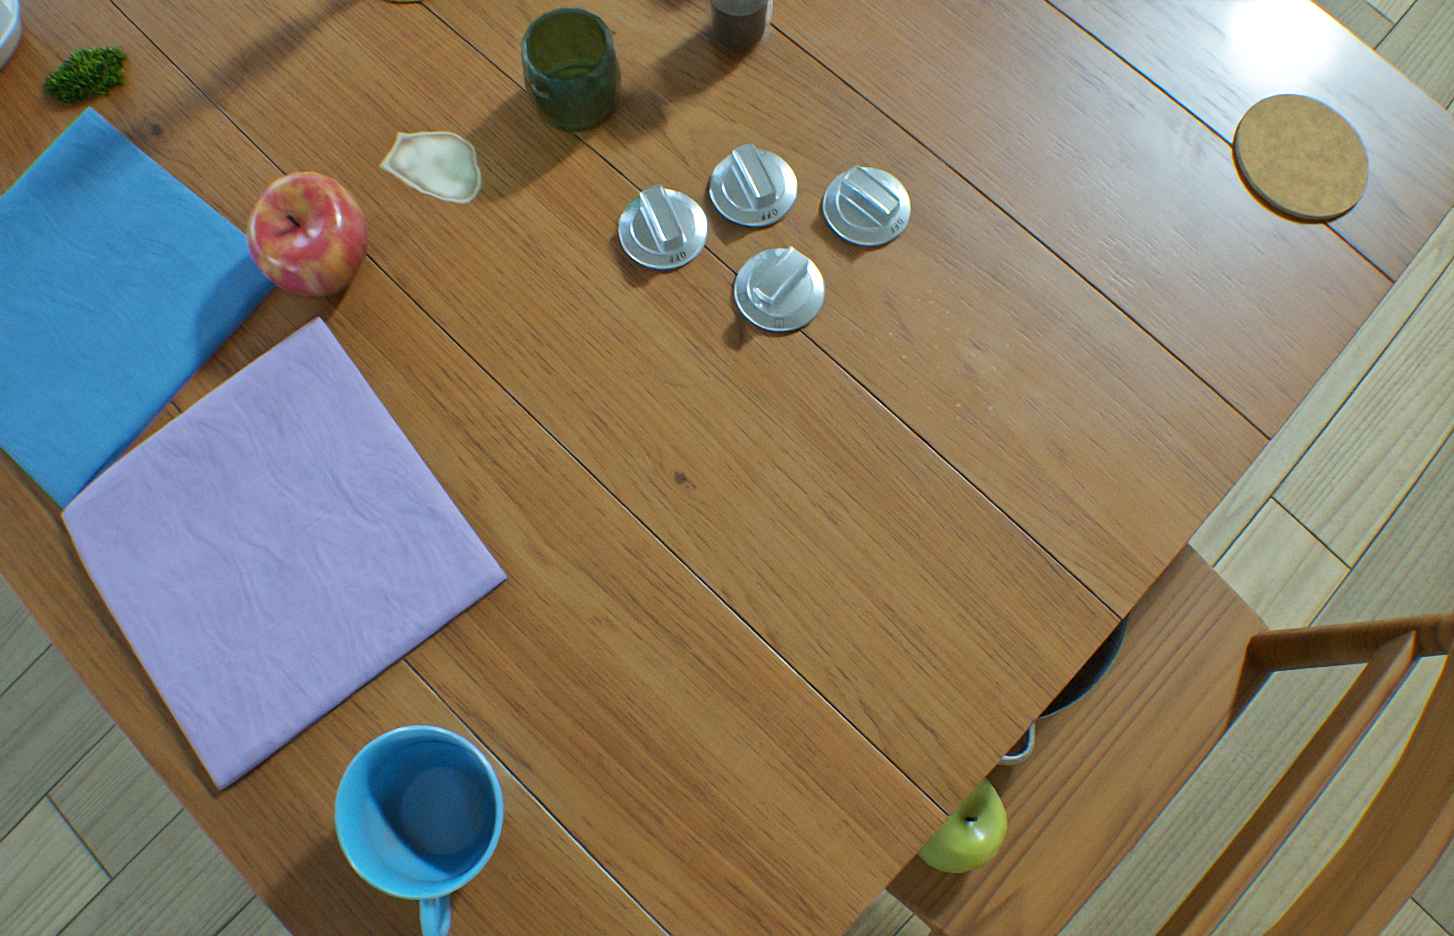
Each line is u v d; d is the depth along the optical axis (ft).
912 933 4.245
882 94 2.438
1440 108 2.441
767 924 1.992
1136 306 2.304
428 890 1.838
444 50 2.476
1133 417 2.240
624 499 2.200
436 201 2.374
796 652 2.121
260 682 2.082
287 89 2.454
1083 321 2.295
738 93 2.439
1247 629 3.074
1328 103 2.440
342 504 2.183
